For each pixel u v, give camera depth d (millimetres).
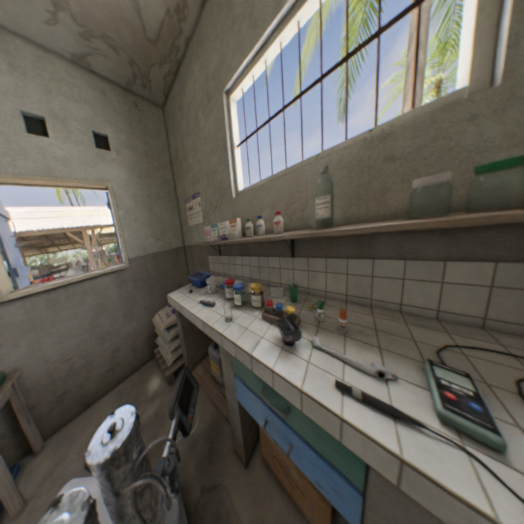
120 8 989
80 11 960
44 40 1047
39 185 1138
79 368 1296
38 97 1076
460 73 450
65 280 1198
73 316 1262
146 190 1710
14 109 995
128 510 471
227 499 757
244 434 816
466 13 422
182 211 1977
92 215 4518
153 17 1065
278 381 452
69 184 1238
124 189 1539
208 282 1105
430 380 334
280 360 488
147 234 1731
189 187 1714
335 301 747
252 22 823
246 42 872
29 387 1077
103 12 988
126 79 1432
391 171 547
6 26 937
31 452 1075
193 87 1321
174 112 1654
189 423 835
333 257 747
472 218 347
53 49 1106
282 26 749
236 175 1181
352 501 371
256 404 617
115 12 1001
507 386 312
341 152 646
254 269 1167
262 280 1125
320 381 404
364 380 385
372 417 314
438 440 264
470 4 406
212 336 748
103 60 1247
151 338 1793
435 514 233
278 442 555
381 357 433
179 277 2079
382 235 599
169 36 1188
